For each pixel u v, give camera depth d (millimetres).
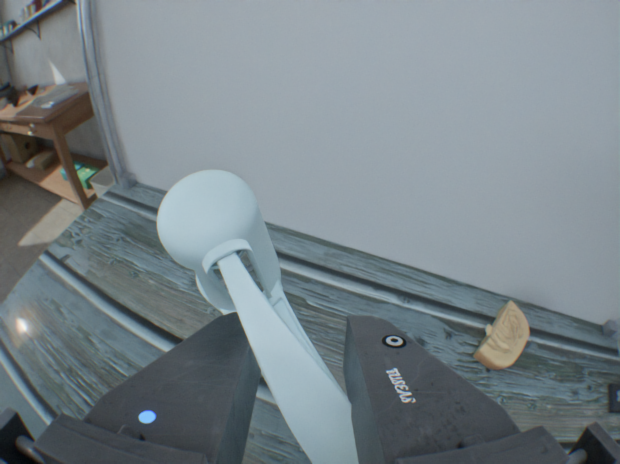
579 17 170
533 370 368
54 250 465
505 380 361
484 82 283
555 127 274
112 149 553
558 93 246
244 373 80
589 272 369
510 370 372
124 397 58
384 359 84
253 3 306
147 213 560
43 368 302
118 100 485
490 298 471
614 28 149
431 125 345
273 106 404
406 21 271
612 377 330
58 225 1588
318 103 379
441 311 450
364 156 410
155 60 403
